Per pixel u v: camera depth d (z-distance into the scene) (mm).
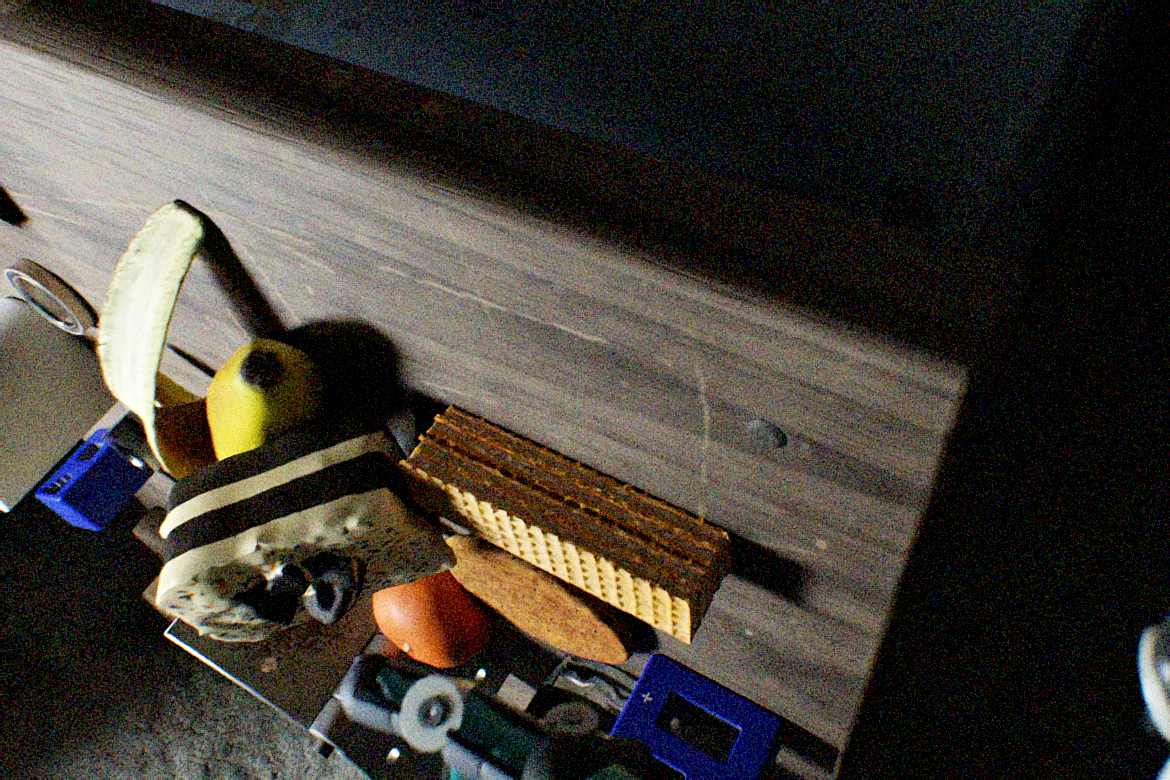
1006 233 237
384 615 413
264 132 242
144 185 297
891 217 220
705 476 252
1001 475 730
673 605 262
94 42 269
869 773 619
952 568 692
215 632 324
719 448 238
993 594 678
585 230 208
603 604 349
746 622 309
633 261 204
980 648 657
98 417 482
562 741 152
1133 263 833
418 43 278
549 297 227
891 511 220
